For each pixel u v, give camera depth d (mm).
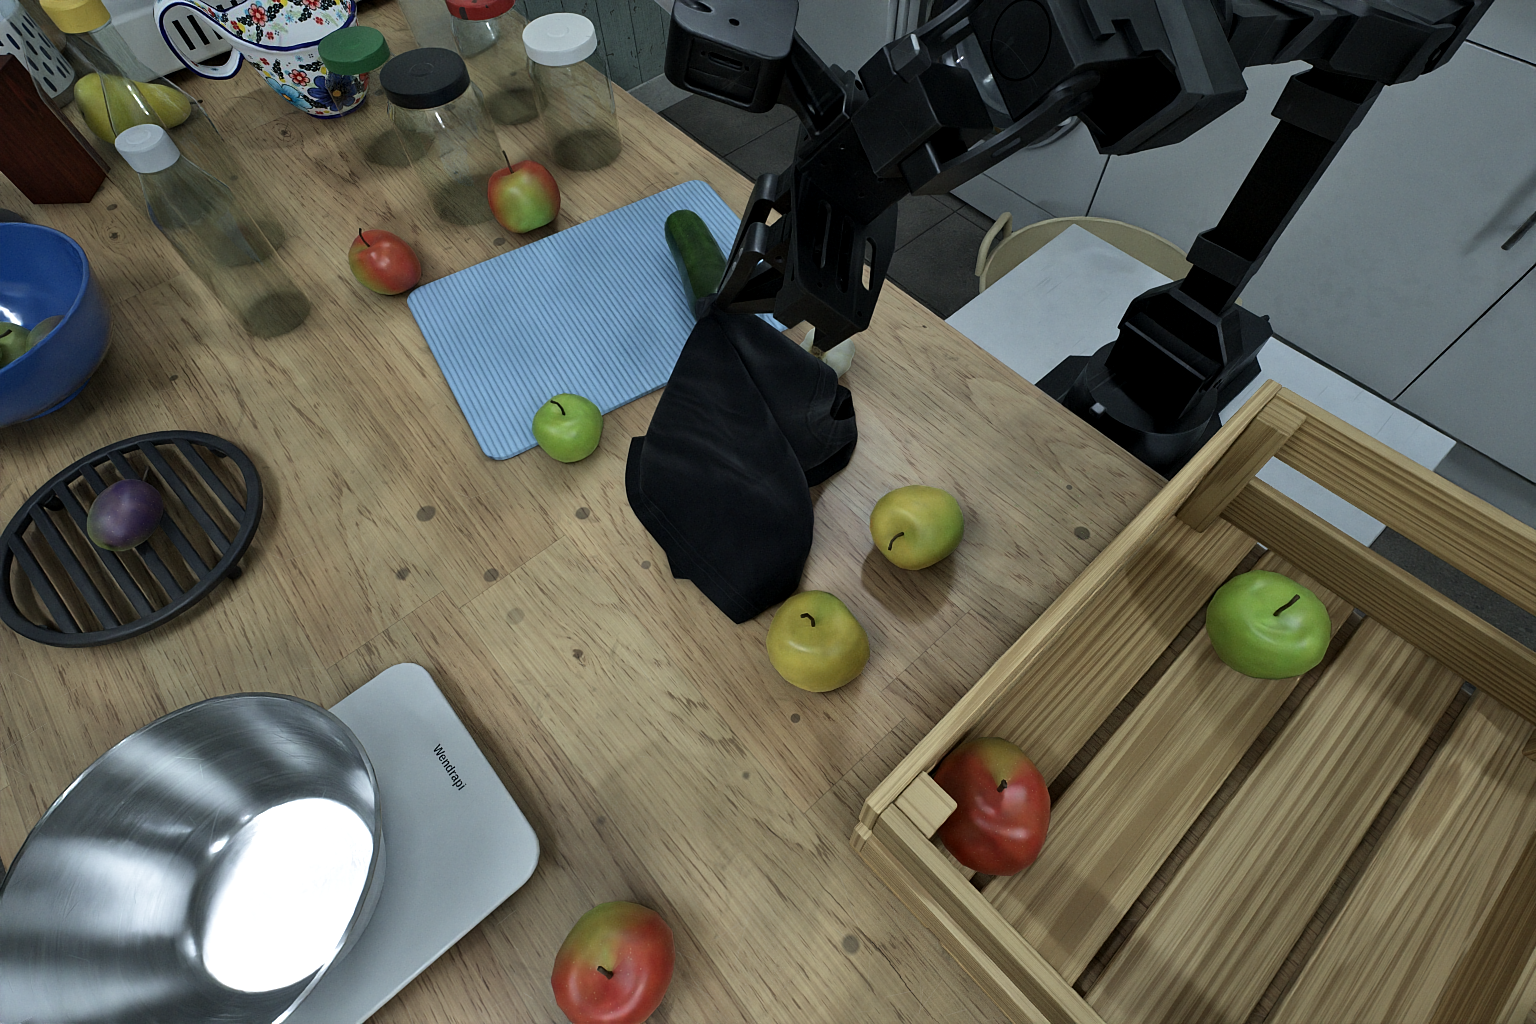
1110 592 538
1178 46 311
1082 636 522
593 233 754
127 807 418
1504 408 1376
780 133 2257
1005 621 541
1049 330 919
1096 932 433
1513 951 397
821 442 575
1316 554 524
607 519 592
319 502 606
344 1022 415
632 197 788
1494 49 1131
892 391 649
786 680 504
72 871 399
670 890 459
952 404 641
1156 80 325
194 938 434
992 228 1531
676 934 447
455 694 524
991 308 940
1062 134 1730
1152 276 961
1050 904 441
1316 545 519
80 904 399
